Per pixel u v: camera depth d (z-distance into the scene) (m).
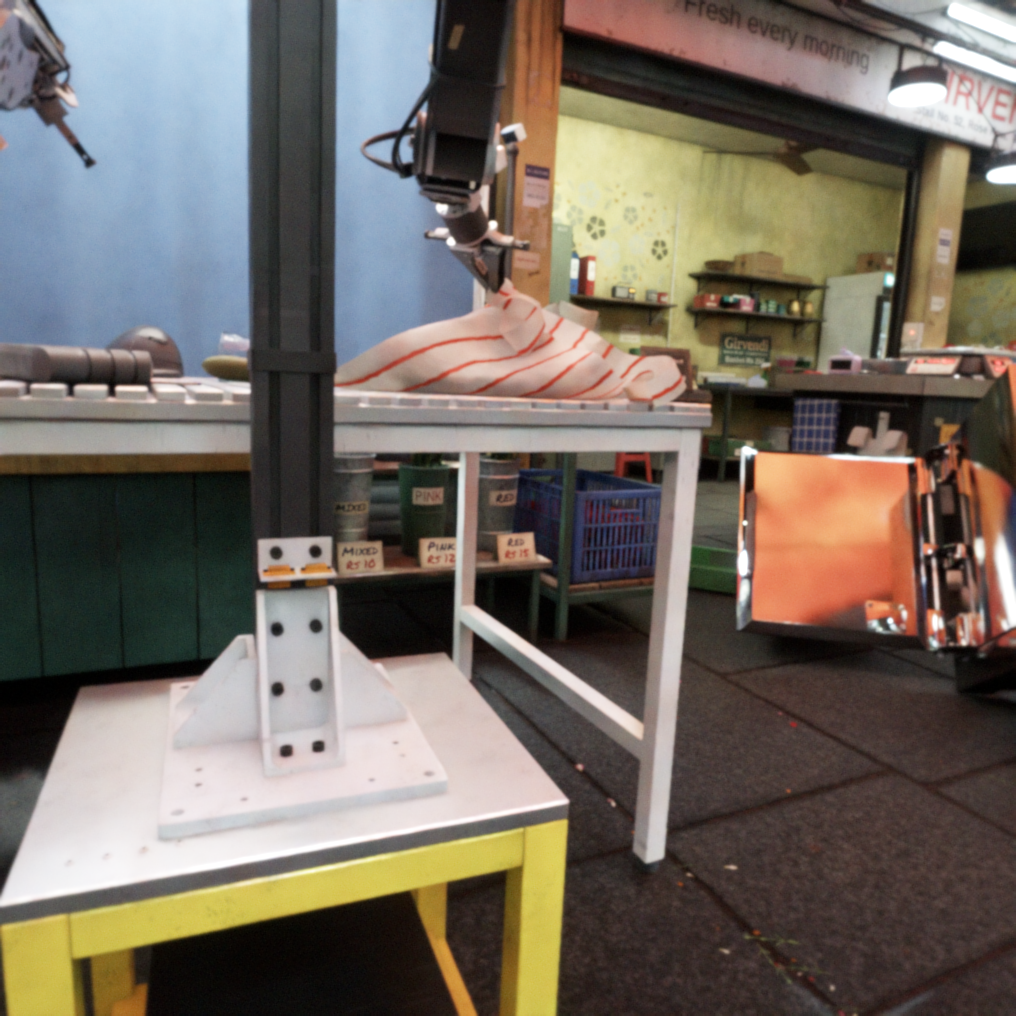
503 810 0.543
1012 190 6.705
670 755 1.191
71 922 0.444
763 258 6.521
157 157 1.475
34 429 0.738
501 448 0.969
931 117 4.118
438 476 2.135
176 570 1.777
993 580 1.845
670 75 3.582
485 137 0.724
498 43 0.658
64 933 0.442
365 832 0.510
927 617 2.101
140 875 0.456
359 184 1.668
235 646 0.647
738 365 6.900
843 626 2.100
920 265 4.409
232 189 1.555
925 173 4.359
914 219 4.411
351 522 2.058
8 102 0.490
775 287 6.951
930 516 2.221
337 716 0.578
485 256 1.053
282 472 0.583
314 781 0.552
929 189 4.341
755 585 2.184
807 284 6.769
